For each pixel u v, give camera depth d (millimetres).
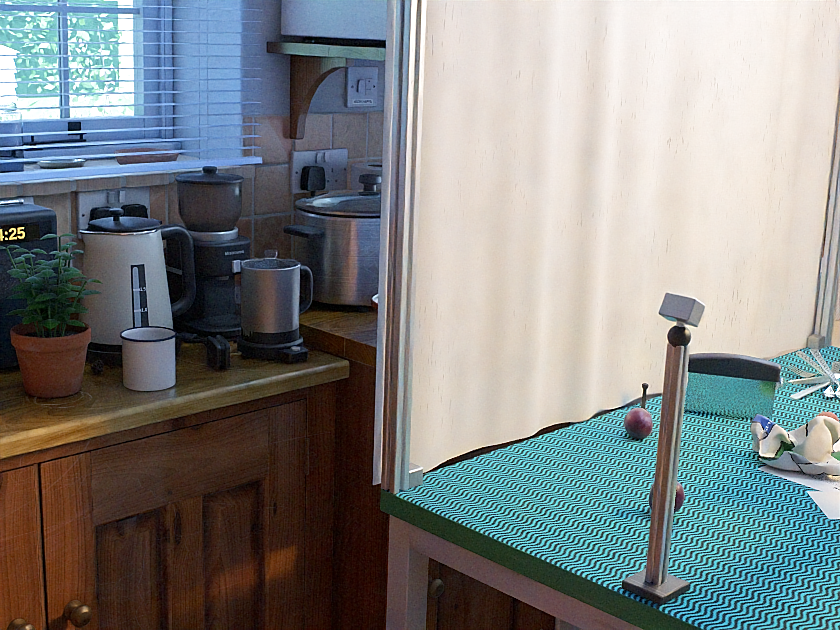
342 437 2045
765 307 2476
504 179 1815
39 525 1655
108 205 2118
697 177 2166
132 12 2383
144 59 2410
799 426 2070
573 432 1999
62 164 2158
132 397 1751
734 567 1512
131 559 1776
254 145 2330
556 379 2014
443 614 2126
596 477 1802
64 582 1698
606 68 1918
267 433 1914
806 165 2473
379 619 2045
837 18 2429
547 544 1561
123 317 1899
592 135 1935
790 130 2393
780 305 2501
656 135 2070
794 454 1825
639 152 2033
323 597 2078
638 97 2002
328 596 2087
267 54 2313
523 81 1796
